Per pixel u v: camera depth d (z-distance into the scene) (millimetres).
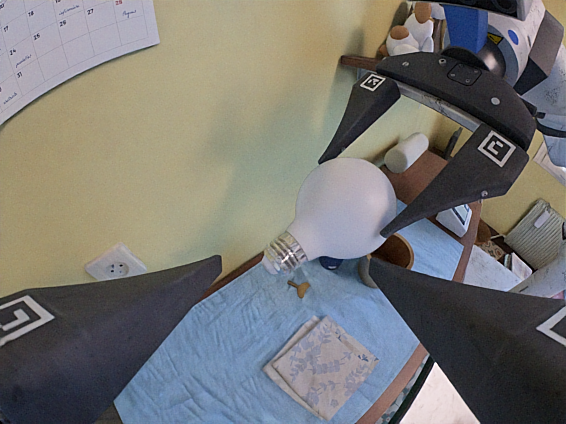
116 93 135
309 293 409
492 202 1298
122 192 195
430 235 500
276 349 327
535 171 834
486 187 73
